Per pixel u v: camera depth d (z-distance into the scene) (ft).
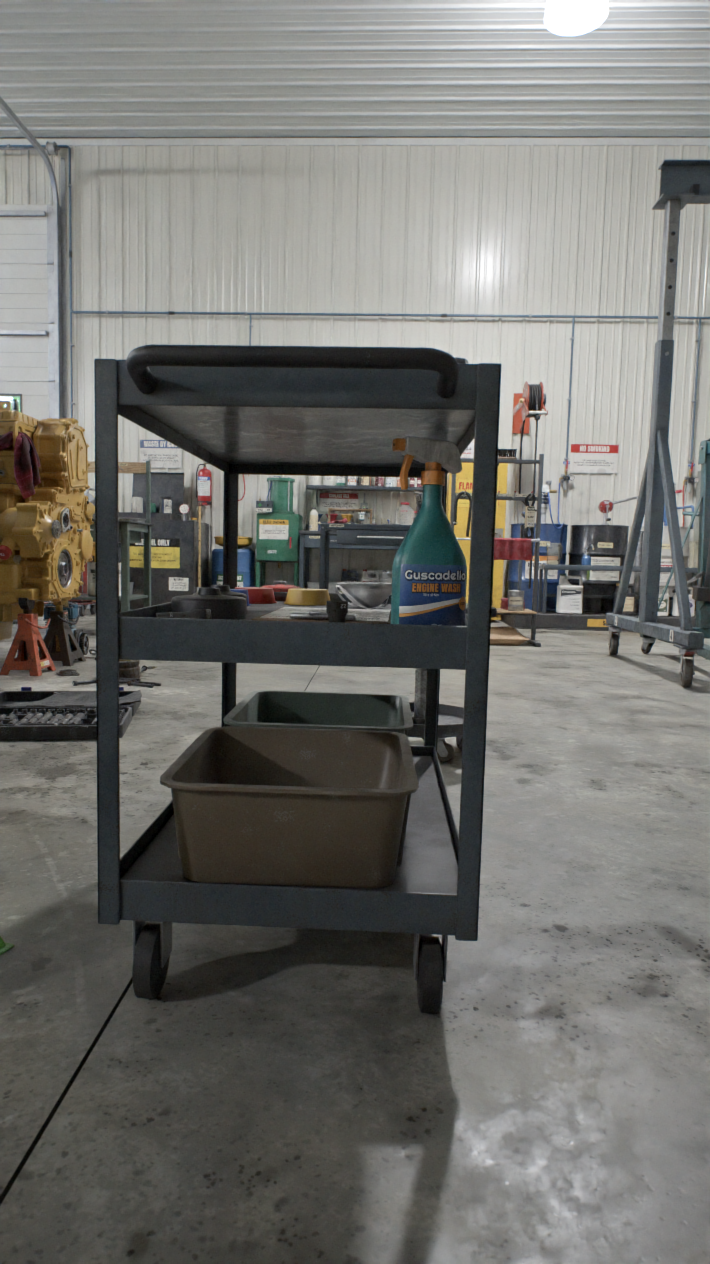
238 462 5.962
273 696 6.111
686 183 15.036
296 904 3.508
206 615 3.814
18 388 28.291
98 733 3.465
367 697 6.077
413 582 3.491
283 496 27.099
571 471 27.781
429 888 3.704
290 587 19.875
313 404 3.297
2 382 28.299
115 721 3.456
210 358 3.037
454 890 3.688
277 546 26.958
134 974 3.593
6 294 27.995
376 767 4.740
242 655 3.413
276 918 3.519
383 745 4.738
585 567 24.695
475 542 3.305
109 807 3.495
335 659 3.395
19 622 13.383
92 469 20.893
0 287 27.982
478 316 27.276
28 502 13.291
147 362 3.063
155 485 27.949
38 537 12.930
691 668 13.427
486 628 3.337
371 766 4.741
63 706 9.921
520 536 24.969
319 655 3.396
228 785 3.584
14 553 13.471
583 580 26.229
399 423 4.078
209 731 4.669
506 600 20.267
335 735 4.750
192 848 3.672
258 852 3.661
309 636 3.391
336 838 3.633
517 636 19.669
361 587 5.409
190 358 3.041
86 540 14.952
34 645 13.346
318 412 3.822
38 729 8.753
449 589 3.534
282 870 3.676
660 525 15.533
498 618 26.937
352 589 5.459
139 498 27.310
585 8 18.218
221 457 5.680
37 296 27.948
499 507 26.456
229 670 6.254
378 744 4.742
